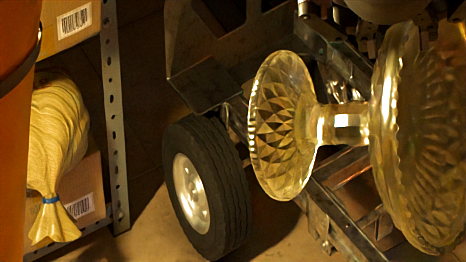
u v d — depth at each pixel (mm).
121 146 2678
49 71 2546
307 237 2740
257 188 2849
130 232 2805
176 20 2582
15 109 464
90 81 3144
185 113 3032
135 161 2946
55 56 2601
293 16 2755
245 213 2589
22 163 486
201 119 2613
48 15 2346
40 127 2481
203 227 2676
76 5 2363
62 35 2384
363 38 920
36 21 457
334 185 2461
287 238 2744
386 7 807
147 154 2957
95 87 3127
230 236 2599
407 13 819
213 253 2656
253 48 2737
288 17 2748
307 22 894
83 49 3226
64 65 2584
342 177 2462
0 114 456
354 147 2483
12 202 487
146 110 3054
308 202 2412
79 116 2525
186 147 2598
